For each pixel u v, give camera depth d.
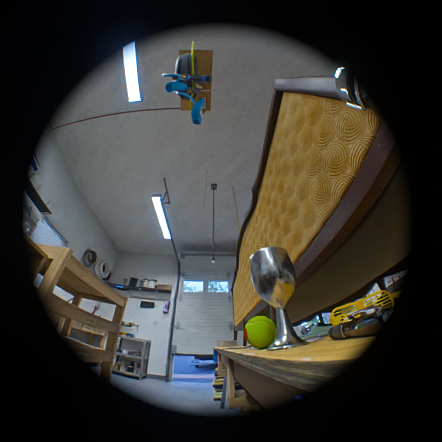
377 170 0.171
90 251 2.728
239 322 1.357
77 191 2.443
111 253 3.668
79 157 2.037
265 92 1.587
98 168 2.231
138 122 1.798
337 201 0.276
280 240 0.561
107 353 0.852
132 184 2.517
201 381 2.240
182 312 3.045
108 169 2.267
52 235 1.902
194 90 0.733
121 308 1.207
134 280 3.335
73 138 1.791
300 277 0.419
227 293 3.422
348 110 0.213
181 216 3.121
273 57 1.272
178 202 2.853
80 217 2.566
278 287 0.201
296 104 0.395
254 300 0.861
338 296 0.704
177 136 1.988
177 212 3.037
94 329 2.146
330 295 0.643
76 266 0.727
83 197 2.627
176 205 2.905
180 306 3.136
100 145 1.956
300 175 0.419
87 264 2.710
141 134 1.923
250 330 0.254
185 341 2.622
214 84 1.530
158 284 3.442
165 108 1.656
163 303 3.211
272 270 0.214
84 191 2.541
